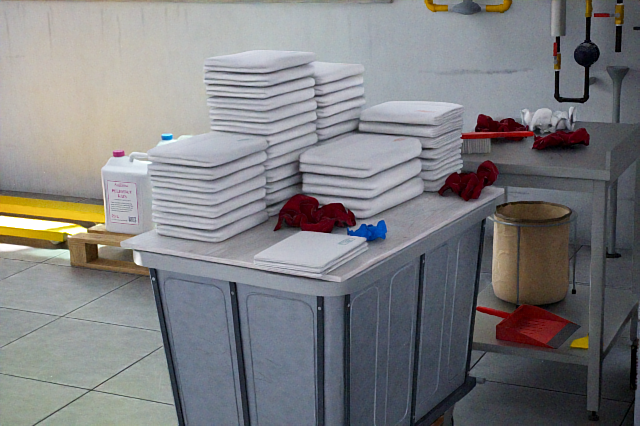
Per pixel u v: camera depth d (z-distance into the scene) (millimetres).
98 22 6691
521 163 3682
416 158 3437
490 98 5769
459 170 3629
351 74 3532
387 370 3094
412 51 5890
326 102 3420
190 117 6572
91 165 6964
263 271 2841
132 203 5606
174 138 6655
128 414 3978
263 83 3160
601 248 3653
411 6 5834
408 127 3465
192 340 3083
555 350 3828
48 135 7053
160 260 3009
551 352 3815
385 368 3086
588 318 4109
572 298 4319
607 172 3556
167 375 4300
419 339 3224
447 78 5842
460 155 3616
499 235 4257
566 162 3675
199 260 2945
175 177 3054
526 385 4105
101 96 6809
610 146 3602
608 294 4349
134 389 4184
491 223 5927
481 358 4361
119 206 5645
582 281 5197
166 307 3092
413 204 3351
